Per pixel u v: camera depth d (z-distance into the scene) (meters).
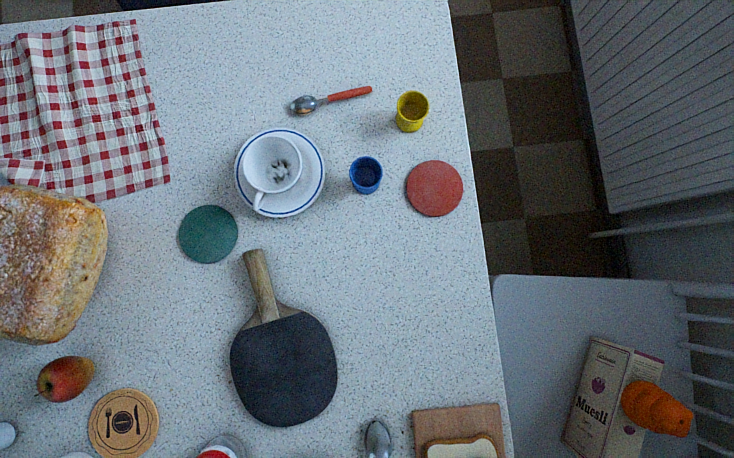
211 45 0.660
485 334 0.615
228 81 0.654
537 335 0.904
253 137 0.627
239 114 0.648
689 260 1.058
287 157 0.621
